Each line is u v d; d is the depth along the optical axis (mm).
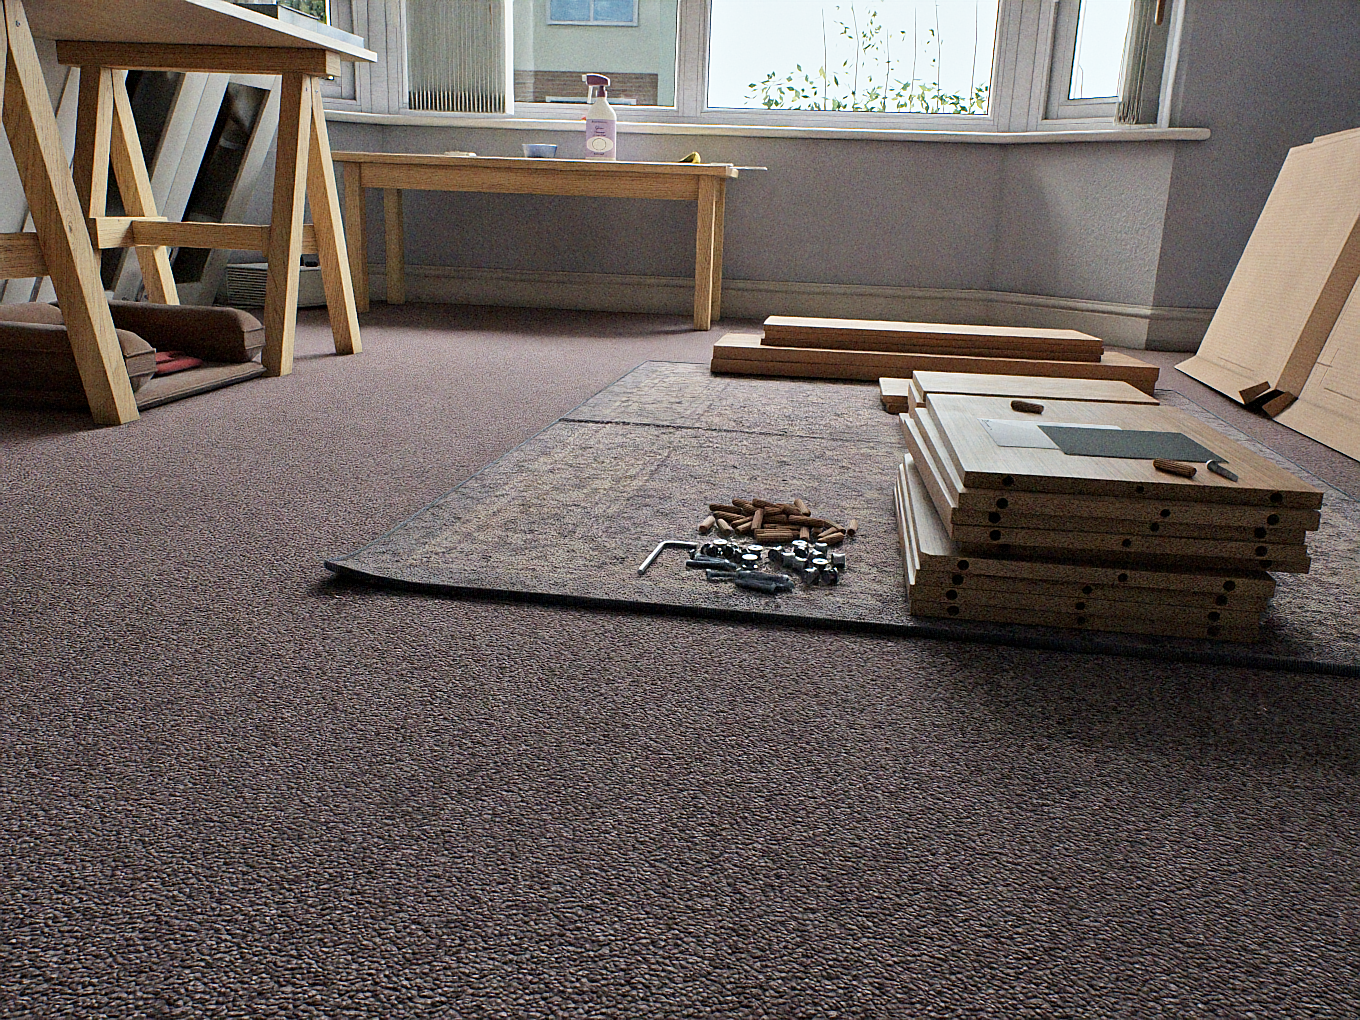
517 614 1027
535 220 3796
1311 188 2464
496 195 3791
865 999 545
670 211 3734
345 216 3776
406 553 1163
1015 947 588
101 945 565
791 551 1217
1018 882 645
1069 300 3443
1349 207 2183
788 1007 538
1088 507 981
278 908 598
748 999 542
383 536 1213
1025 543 1001
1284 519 967
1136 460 1074
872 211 3655
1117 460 1071
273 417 1859
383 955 564
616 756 772
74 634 946
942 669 939
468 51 3680
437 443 1714
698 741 798
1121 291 3315
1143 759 797
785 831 688
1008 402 1377
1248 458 1101
